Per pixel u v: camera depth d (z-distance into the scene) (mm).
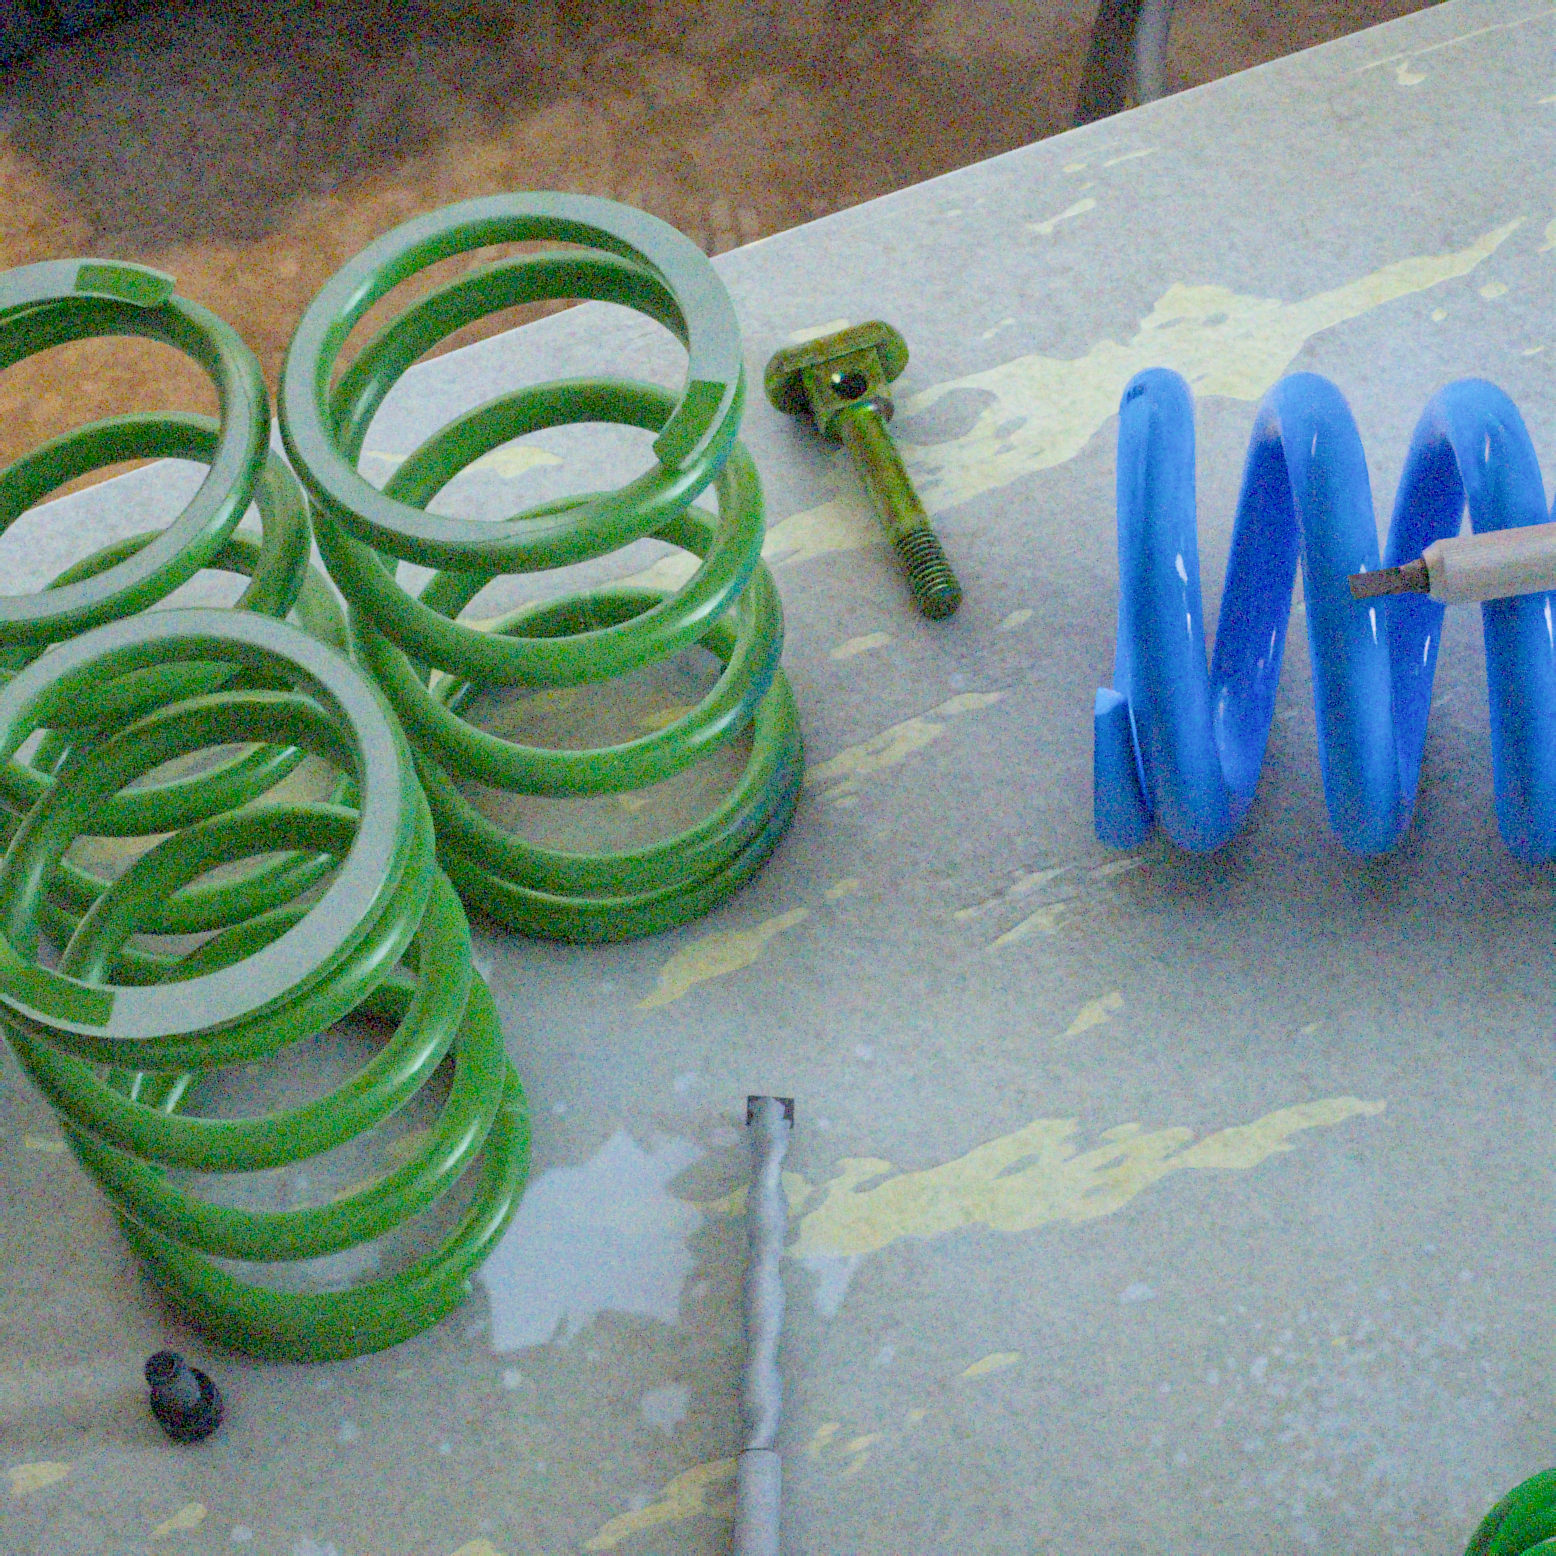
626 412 630
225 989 511
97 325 596
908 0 2060
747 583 599
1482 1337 602
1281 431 611
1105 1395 603
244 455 566
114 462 631
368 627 622
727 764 682
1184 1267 615
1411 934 648
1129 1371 605
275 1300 609
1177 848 662
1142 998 646
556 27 2073
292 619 710
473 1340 620
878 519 703
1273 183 752
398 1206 583
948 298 741
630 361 740
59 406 1946
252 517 726
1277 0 2035
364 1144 643
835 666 692
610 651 583
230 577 718
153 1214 578
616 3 2080
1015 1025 645
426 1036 561
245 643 545
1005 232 750
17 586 722
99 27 2112
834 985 653
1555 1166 619
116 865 682
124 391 1947
